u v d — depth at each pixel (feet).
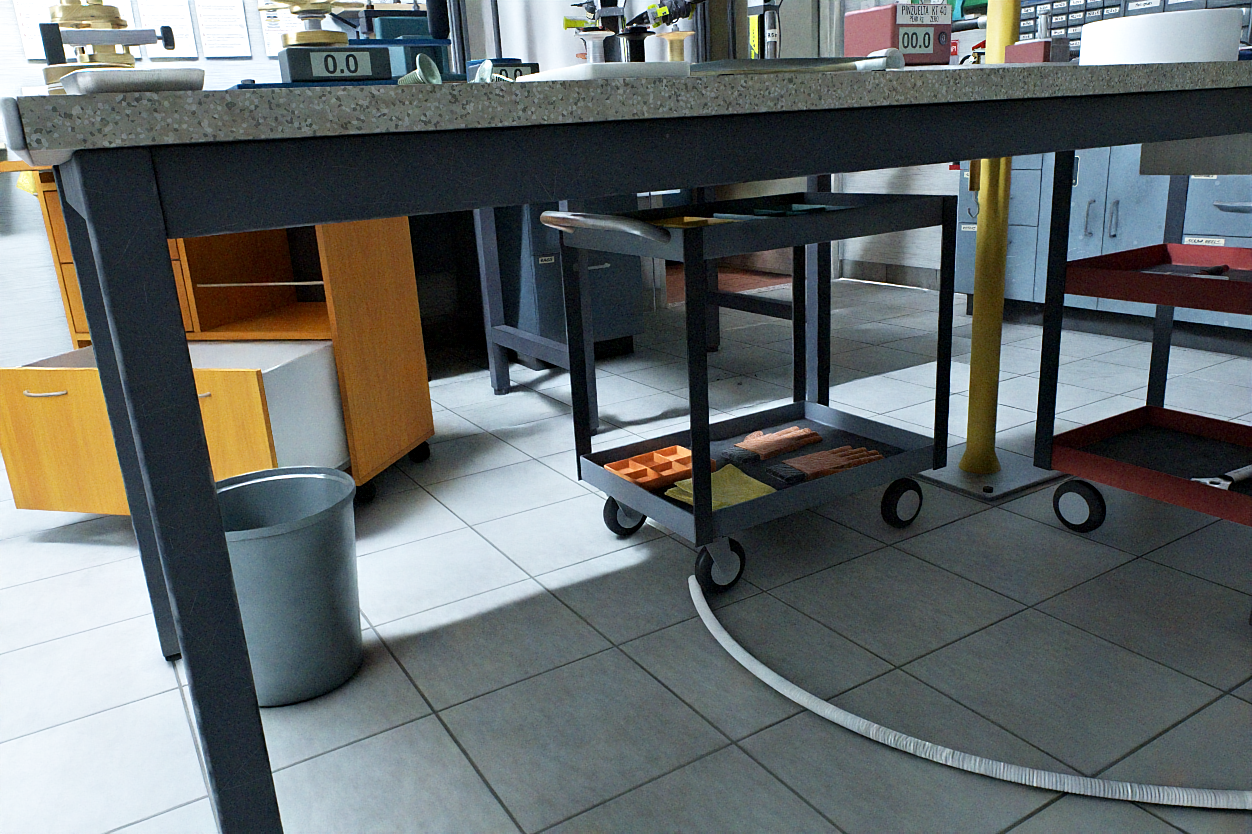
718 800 3.653
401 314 7.329
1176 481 5.045
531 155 2.017
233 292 7.100
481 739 4.122
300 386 6.215
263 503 4.896
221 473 6.018
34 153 1.662
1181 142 4.589
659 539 6.044
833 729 4.037
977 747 3.864
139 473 4.644
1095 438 6.034
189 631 1.835
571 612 5.182
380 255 7.003
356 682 4.630
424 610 5.315
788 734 4.023
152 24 9.837
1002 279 6.372
